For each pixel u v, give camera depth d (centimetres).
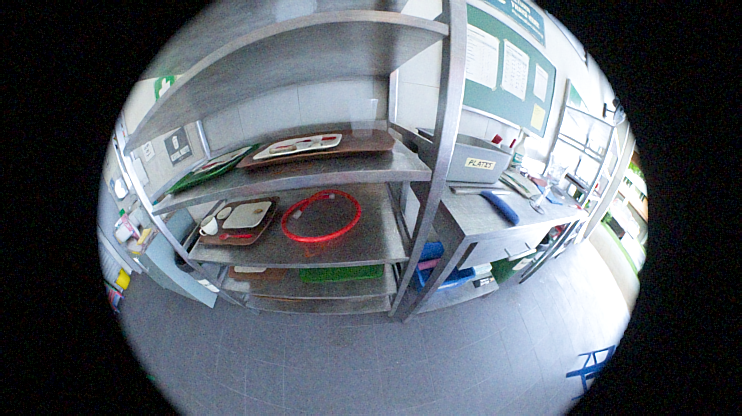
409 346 75.5
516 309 81.4
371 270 68.1
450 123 19.8
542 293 84.5
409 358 69.5
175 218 53.9
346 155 29.1
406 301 99.5
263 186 23.9
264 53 12.2
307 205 59.3
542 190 47.9
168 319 46.4
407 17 8.5
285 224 51.2
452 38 10.1
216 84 14.5
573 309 57.4
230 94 26.0
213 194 22.4
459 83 15.2
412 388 54.4
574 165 70.1
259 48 10.0
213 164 34.9
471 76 40.7
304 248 44.9
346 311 76.5
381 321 89.0
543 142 60.1
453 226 32.2
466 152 37.6
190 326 55.3
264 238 47.3
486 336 72.2
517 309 81.2
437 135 22.3
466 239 28.7
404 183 73.2
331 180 25.3
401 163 27.9
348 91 47.2
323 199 65.1
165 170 41.7
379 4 17.1
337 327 85.0
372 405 47.0
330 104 49.9
